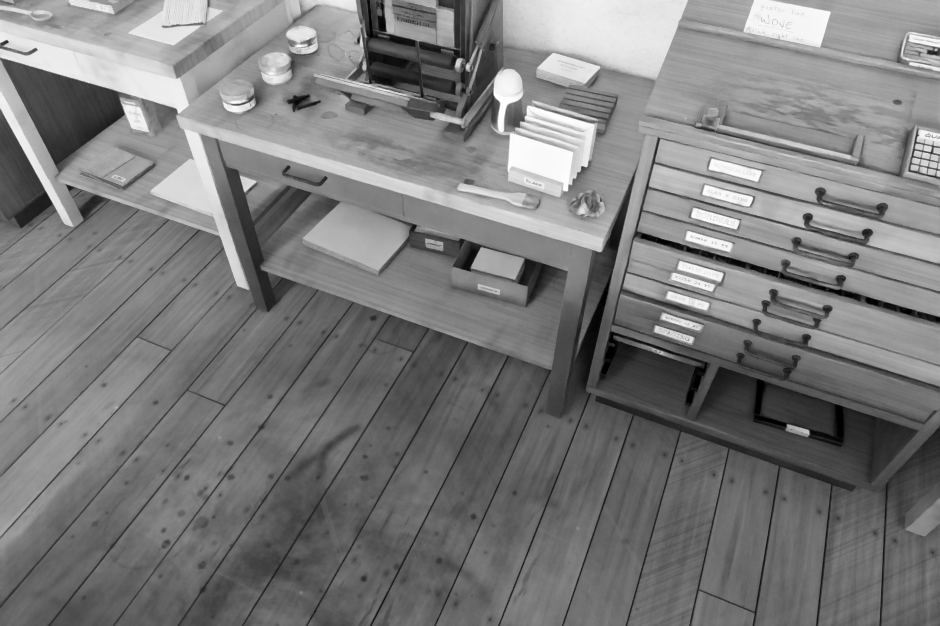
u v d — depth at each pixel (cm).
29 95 247.2
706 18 144.4
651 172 149.4
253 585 176.5
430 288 217.2
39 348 225.6
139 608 172.5
